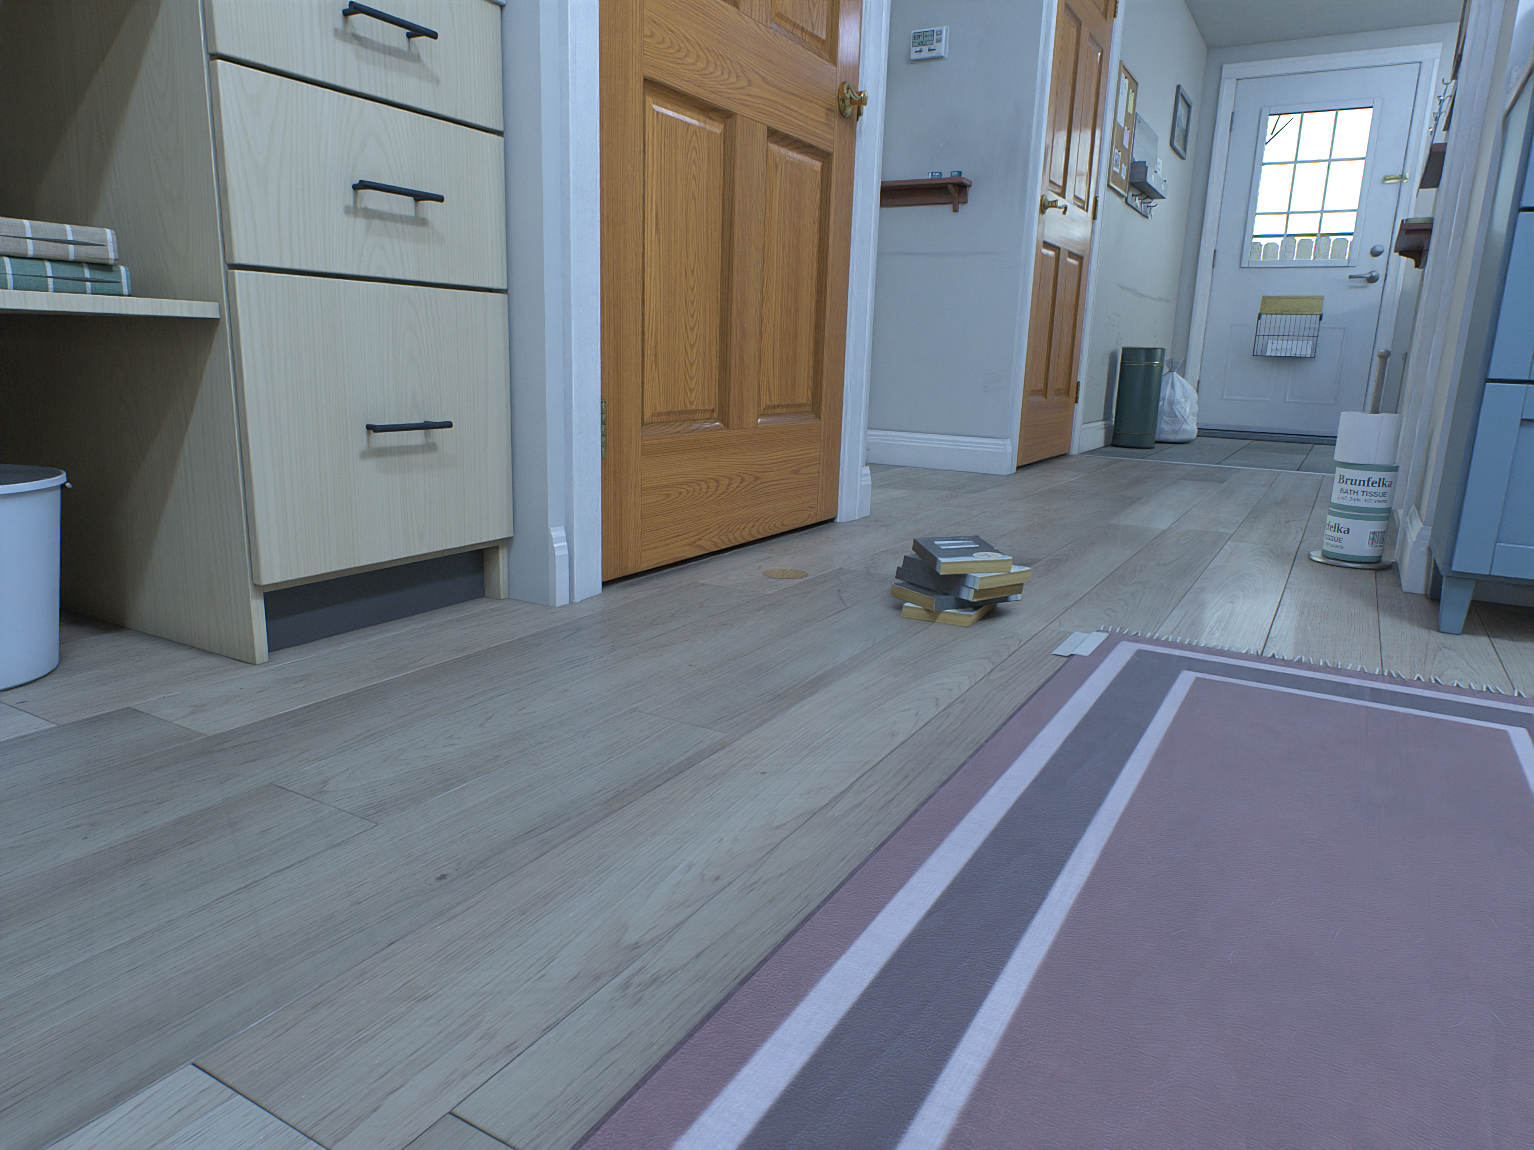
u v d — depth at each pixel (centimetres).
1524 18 167.4
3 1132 51.6
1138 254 509.3
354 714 110.4
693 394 186.5
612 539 170.4
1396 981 67.2
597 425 161.1
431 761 98.8
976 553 157.8
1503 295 146.1
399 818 86.7
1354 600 180.9
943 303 360.0
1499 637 158.7
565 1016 62.0
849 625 153.2
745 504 207.0
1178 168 570.9
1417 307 354.5
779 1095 55.1
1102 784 97.1
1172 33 505.2
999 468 359.1
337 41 121.2
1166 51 498.9
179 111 113.6
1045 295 377.8
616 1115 53.3
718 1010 62.1
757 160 192.8
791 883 78.2
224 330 116.7
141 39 114.7
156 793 90.0
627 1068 57.6
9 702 110.5
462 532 149.7
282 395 121.5
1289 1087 57.0
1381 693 127.3
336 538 130.9
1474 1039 61.6
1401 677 136.3
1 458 148.9
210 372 119.4
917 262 362.1
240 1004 62.0
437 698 116.1
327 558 130.2
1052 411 407.3
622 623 150.1
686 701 117.8
